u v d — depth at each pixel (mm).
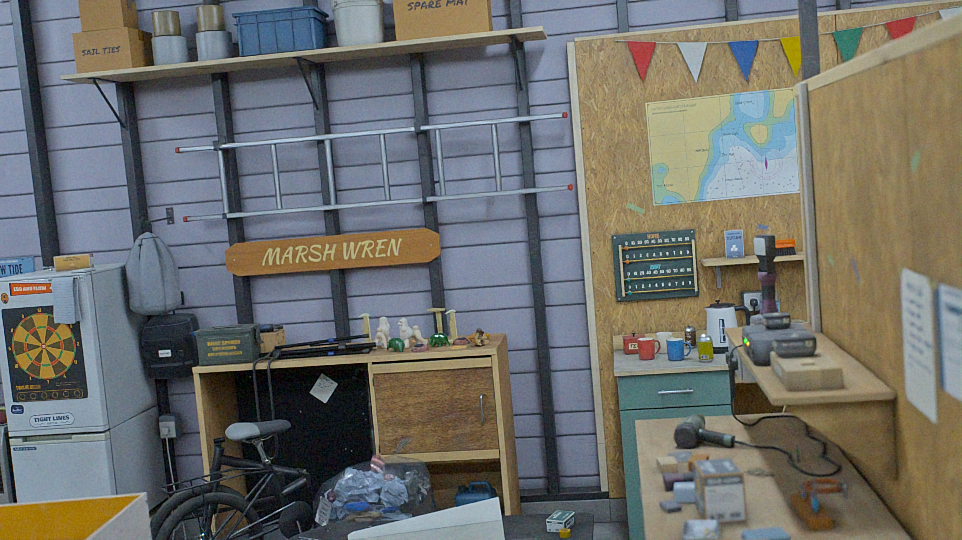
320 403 5202
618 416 5038
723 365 4422
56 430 4796
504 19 5022
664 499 2666
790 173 4825
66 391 4768
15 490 4897
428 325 5215
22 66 5246
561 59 5006
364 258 5102
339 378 5177
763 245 3247
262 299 5311
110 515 2790
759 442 3117
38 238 5431
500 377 4700
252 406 5249
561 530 4075
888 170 2279
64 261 4928
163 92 5271
